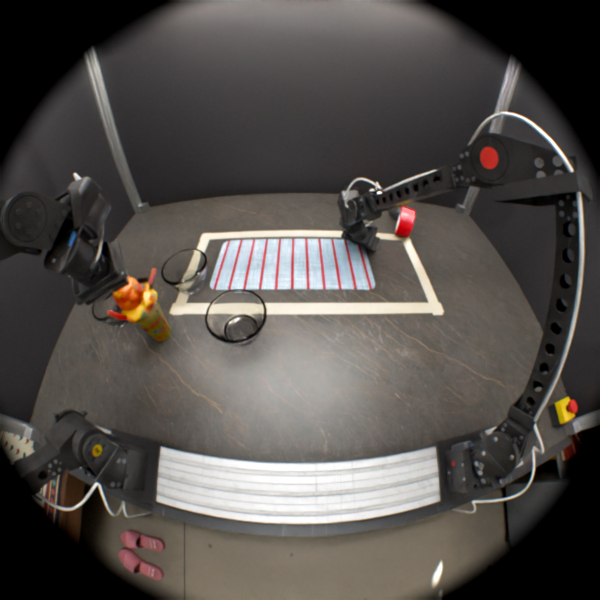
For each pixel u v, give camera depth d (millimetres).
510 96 432
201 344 545
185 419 431
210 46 445
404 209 735
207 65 508
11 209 95
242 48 470
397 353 528
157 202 984
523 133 461
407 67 497
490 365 488
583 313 354
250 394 474
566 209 111
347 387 483
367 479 331
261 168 896
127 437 350
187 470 333
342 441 412
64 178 474
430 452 348
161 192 943
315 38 447
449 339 545
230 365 514
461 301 623
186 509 284
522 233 621
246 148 817
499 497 662
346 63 523
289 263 709
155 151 769
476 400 436
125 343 537
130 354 518
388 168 874
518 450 176
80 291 265
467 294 641
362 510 298
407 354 526
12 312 334
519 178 140
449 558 517
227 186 957
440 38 364
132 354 518
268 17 375
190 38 402
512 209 653
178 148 779
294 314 599
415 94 583
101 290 279
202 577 514
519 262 659
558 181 97
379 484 322
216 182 936
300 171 911
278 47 477
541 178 113
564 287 146
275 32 427
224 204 951
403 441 402
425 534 640
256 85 601
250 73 558
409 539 639
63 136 400
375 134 754
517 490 566
